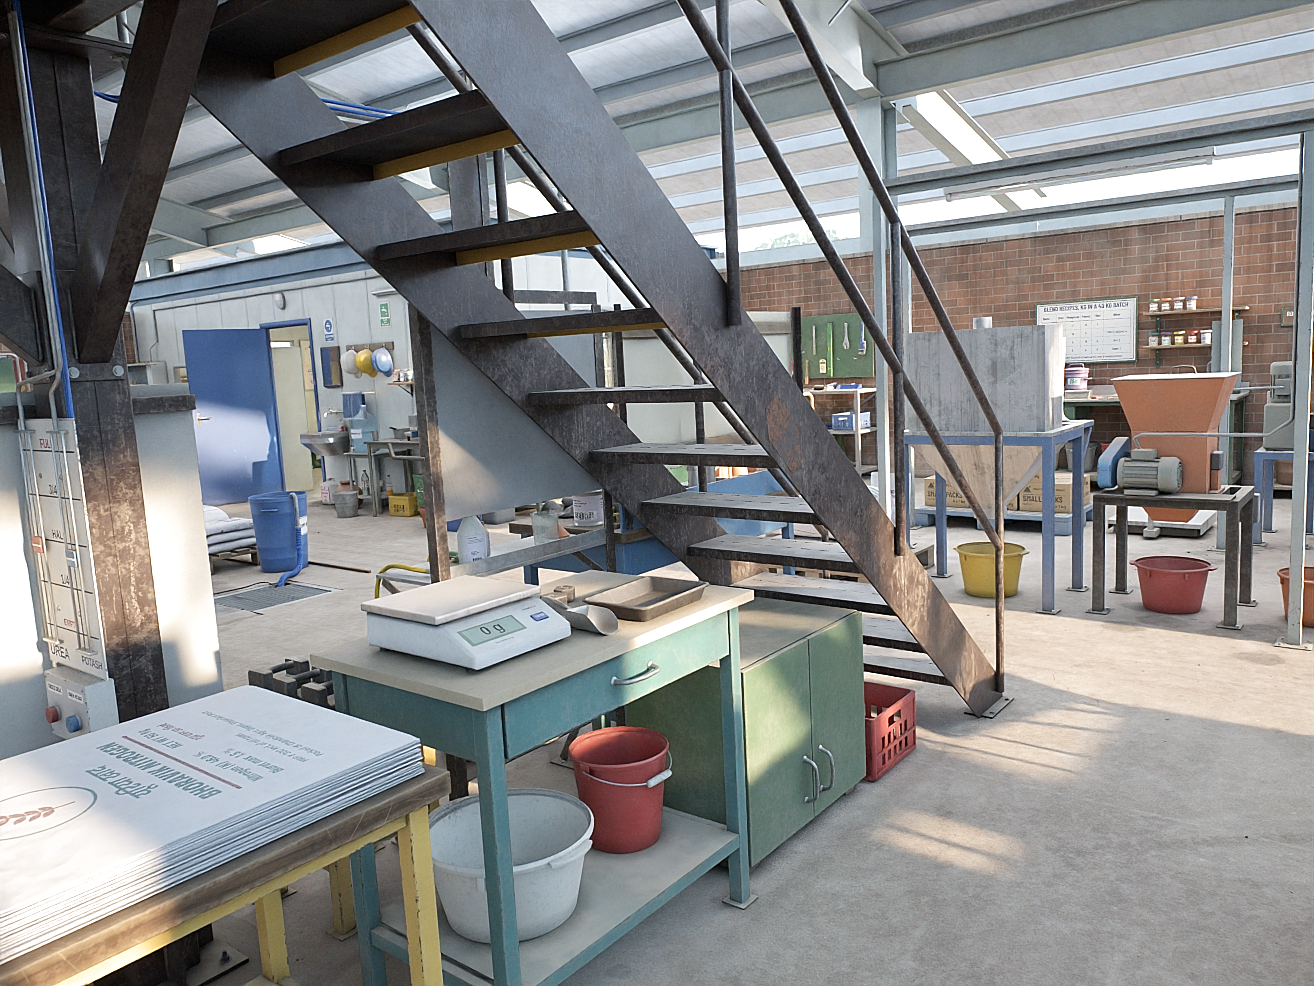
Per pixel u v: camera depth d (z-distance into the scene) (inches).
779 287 446.00
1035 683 162.17
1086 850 108.92
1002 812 118.67
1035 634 188.82
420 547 315.48
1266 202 514.08
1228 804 117.67
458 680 75.05
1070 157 184.48
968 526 301.71
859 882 104.88
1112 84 458.11
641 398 100.96
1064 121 512.57
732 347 92.21
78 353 84.19
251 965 95.67
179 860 53.19
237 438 449.95
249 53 82.65
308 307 432.63
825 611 124.59
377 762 62.77
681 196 675.69
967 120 503.56
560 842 93.76
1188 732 139.25
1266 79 452.11
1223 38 421.95
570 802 93.49
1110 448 199.47
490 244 96.68
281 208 775.31
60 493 82.07
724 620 96.81
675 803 111.26
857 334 424.05
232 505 445.21
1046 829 114.02
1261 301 331.98
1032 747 136.98
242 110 83.14
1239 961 88.52
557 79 72.69
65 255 83.66
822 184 610.27
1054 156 185.50
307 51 81.92
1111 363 363.76
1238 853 106.63
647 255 81.77
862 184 432.85
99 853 51.63
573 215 78.44
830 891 103.44
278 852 56.25
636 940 96.57
